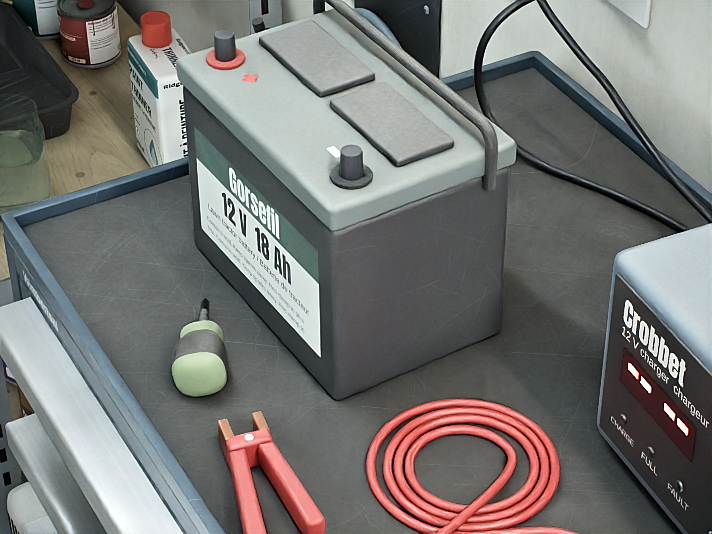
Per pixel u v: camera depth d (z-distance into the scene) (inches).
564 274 48.68
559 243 49.76
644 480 41.36
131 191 51.85
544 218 50.68
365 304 43.17
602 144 53.56
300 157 42.40
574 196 51.50
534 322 47.10
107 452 45.16
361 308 43.17
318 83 44.51
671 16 51.40
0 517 83.62
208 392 44.50
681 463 39.45
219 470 42.85
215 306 47.70
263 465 42.50
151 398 44.87
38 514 76.35
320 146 42.76
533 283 48.38
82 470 44.71
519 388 45.08
